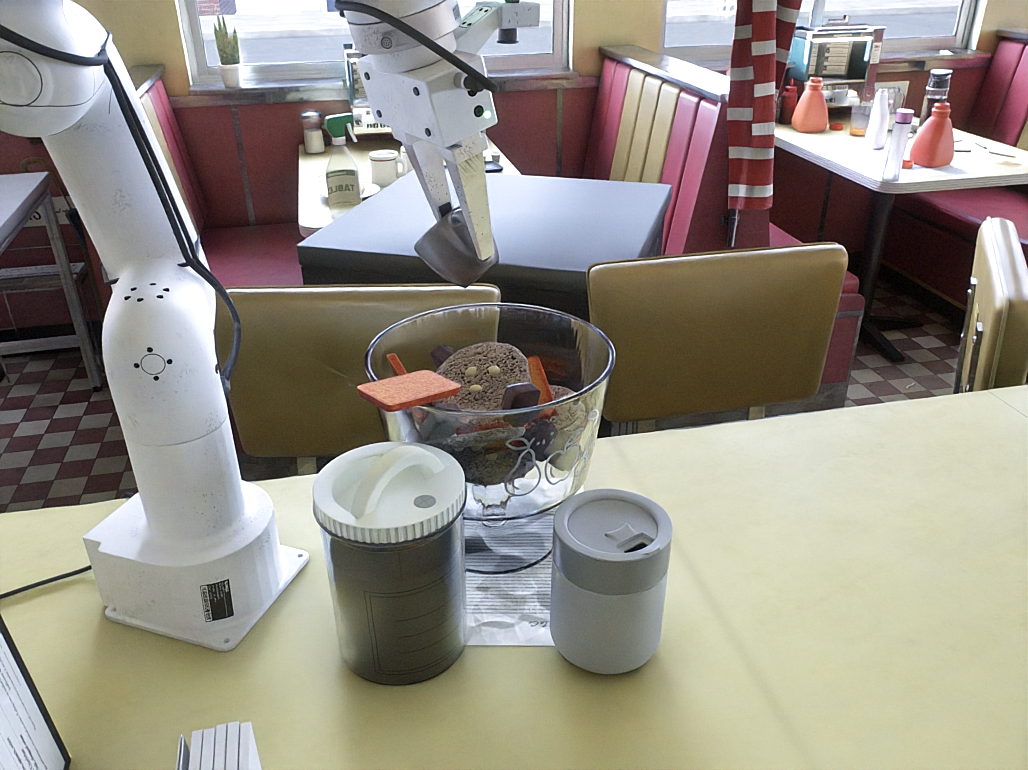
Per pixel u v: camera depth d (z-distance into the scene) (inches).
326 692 26.02
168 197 25.82
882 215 125.04
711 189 96.20
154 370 24.31
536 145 133.58
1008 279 49.97
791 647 27.36
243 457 99.85
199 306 25.82
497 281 60.79
